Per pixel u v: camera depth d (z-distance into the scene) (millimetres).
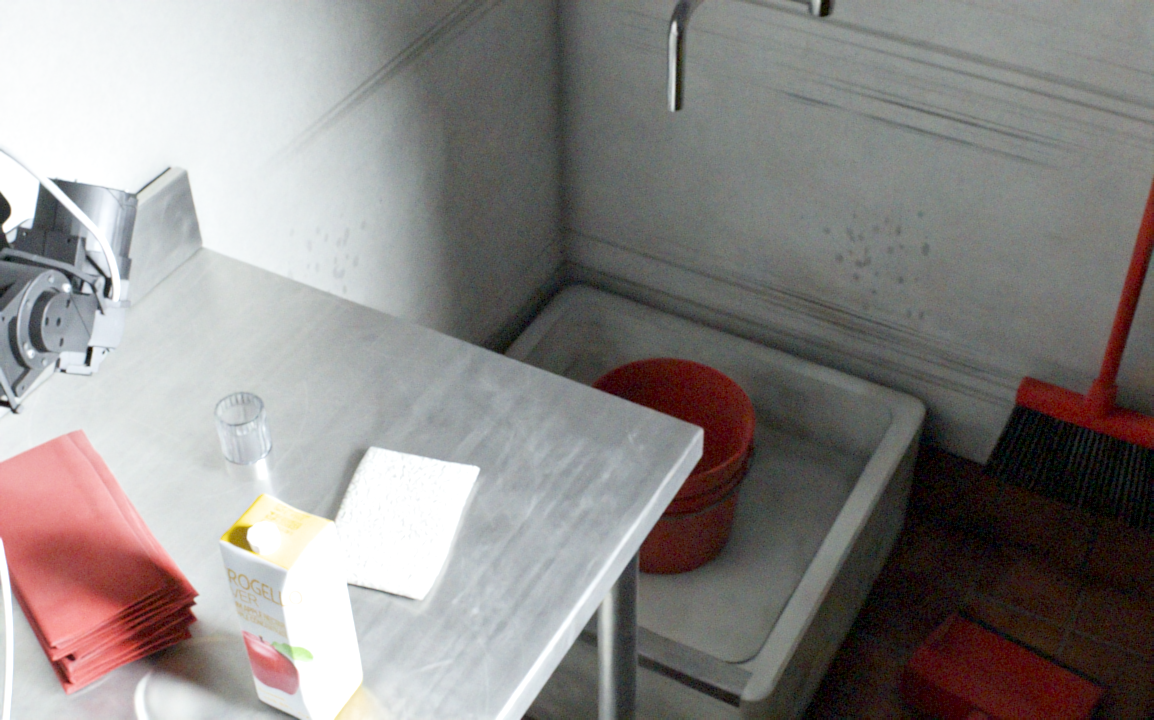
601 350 2601
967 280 2208
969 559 2456
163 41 1528
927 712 2233
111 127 1501
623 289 2565
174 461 1406
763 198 2303
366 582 1282
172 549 1326
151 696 1209
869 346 2375
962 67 2007
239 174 1712
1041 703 2241
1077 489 2227
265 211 1779
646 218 2444
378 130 1942
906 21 2007
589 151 2418
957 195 2130
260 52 1675
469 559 1315
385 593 1288
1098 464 2186
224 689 1214
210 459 1408
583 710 2159
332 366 1502
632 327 2531
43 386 1485
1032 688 2261
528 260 2463
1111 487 2214
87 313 933
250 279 1606
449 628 1259
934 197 2151
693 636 2223
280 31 1695
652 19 2206
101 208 954
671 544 2255
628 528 1340
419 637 1253
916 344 2326
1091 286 2110
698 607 2263
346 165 1901
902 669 2296
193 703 1204
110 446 1422
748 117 2227
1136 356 2141
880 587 2415
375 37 1868
